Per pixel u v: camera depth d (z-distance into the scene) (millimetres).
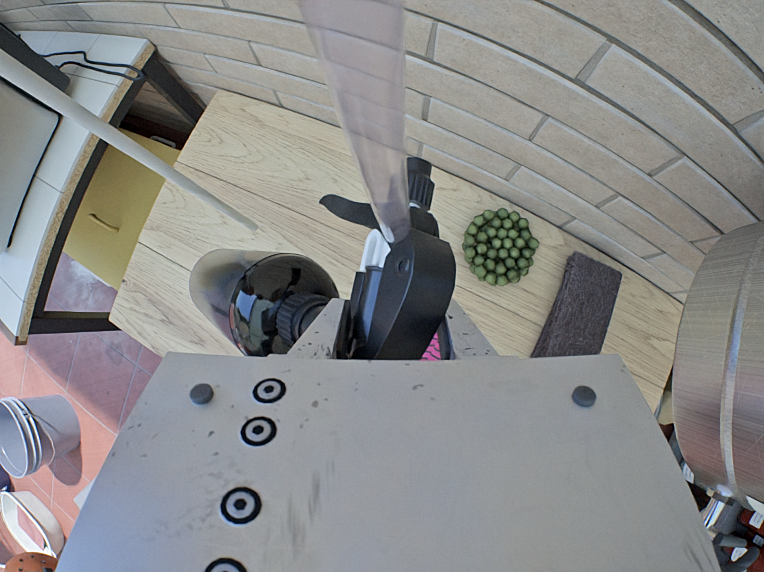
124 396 1182
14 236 458
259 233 581
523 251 533
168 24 413
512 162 461
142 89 771
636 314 552
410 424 76
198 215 587
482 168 518
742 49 123
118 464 63
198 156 594
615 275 511
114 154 853
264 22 358
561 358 91
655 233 412
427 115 448
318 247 577
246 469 66
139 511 55
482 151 470
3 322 450
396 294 131
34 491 1174
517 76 294
